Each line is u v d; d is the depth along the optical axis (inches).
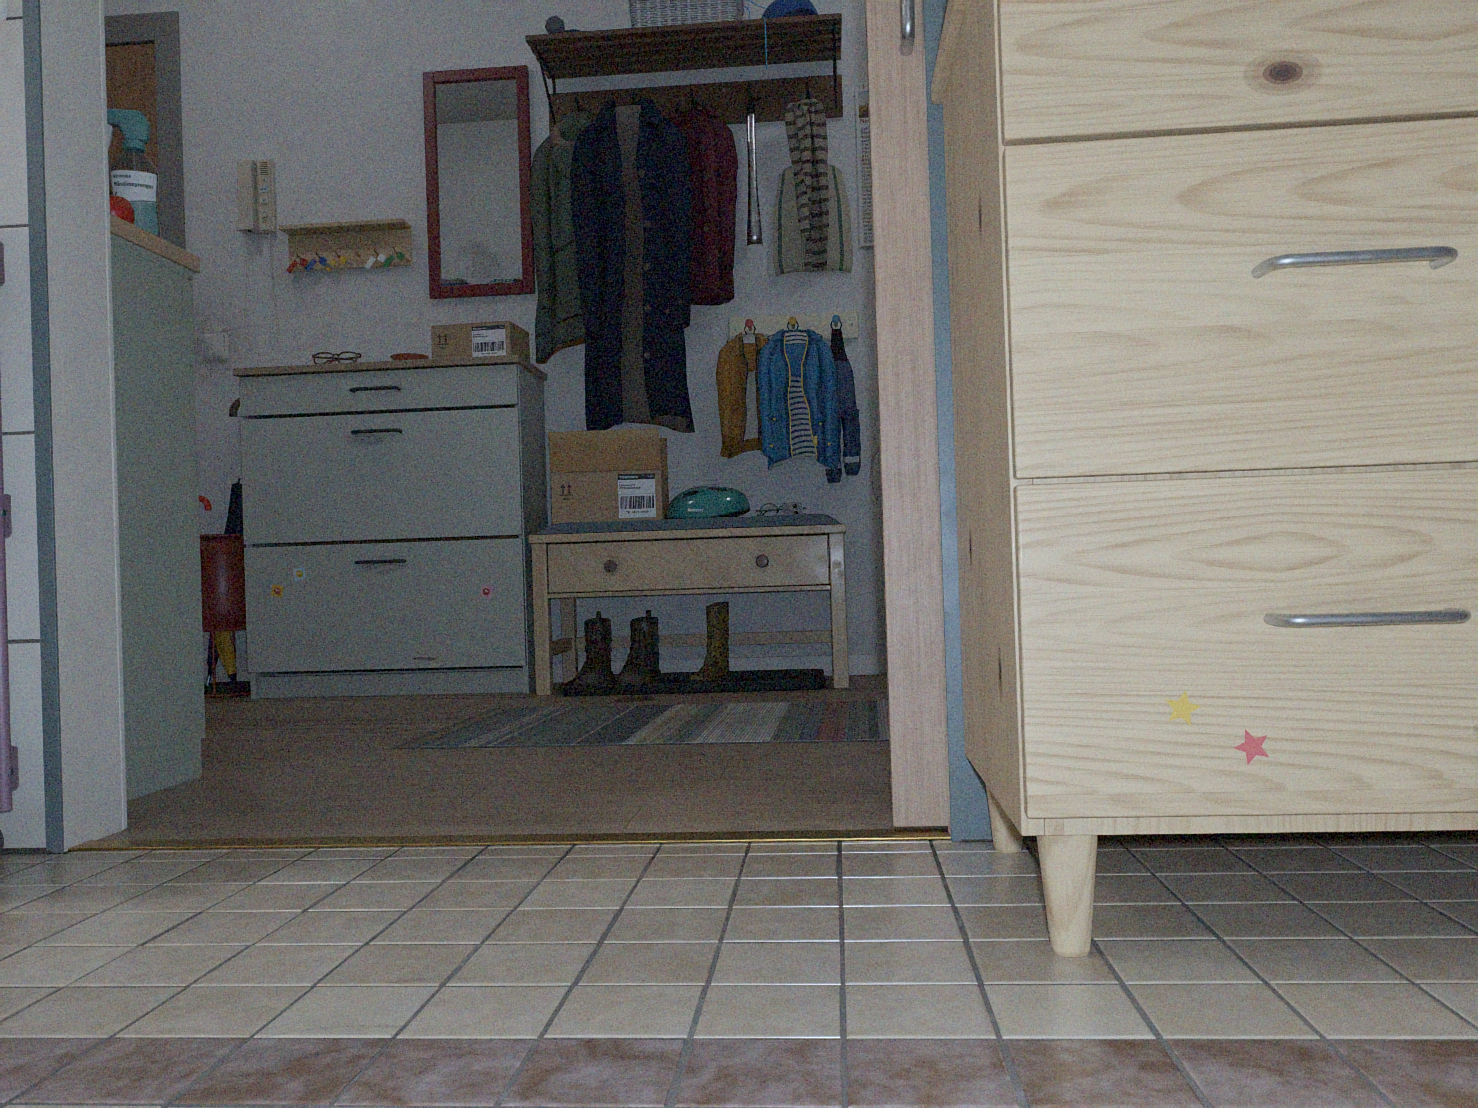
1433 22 34.88
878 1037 31.33
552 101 138.91
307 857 54.00
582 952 39.09
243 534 135.54
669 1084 28.83
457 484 127.75
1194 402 35.41
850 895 44.87
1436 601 34.81
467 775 75.11
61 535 57.16
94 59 61.00
